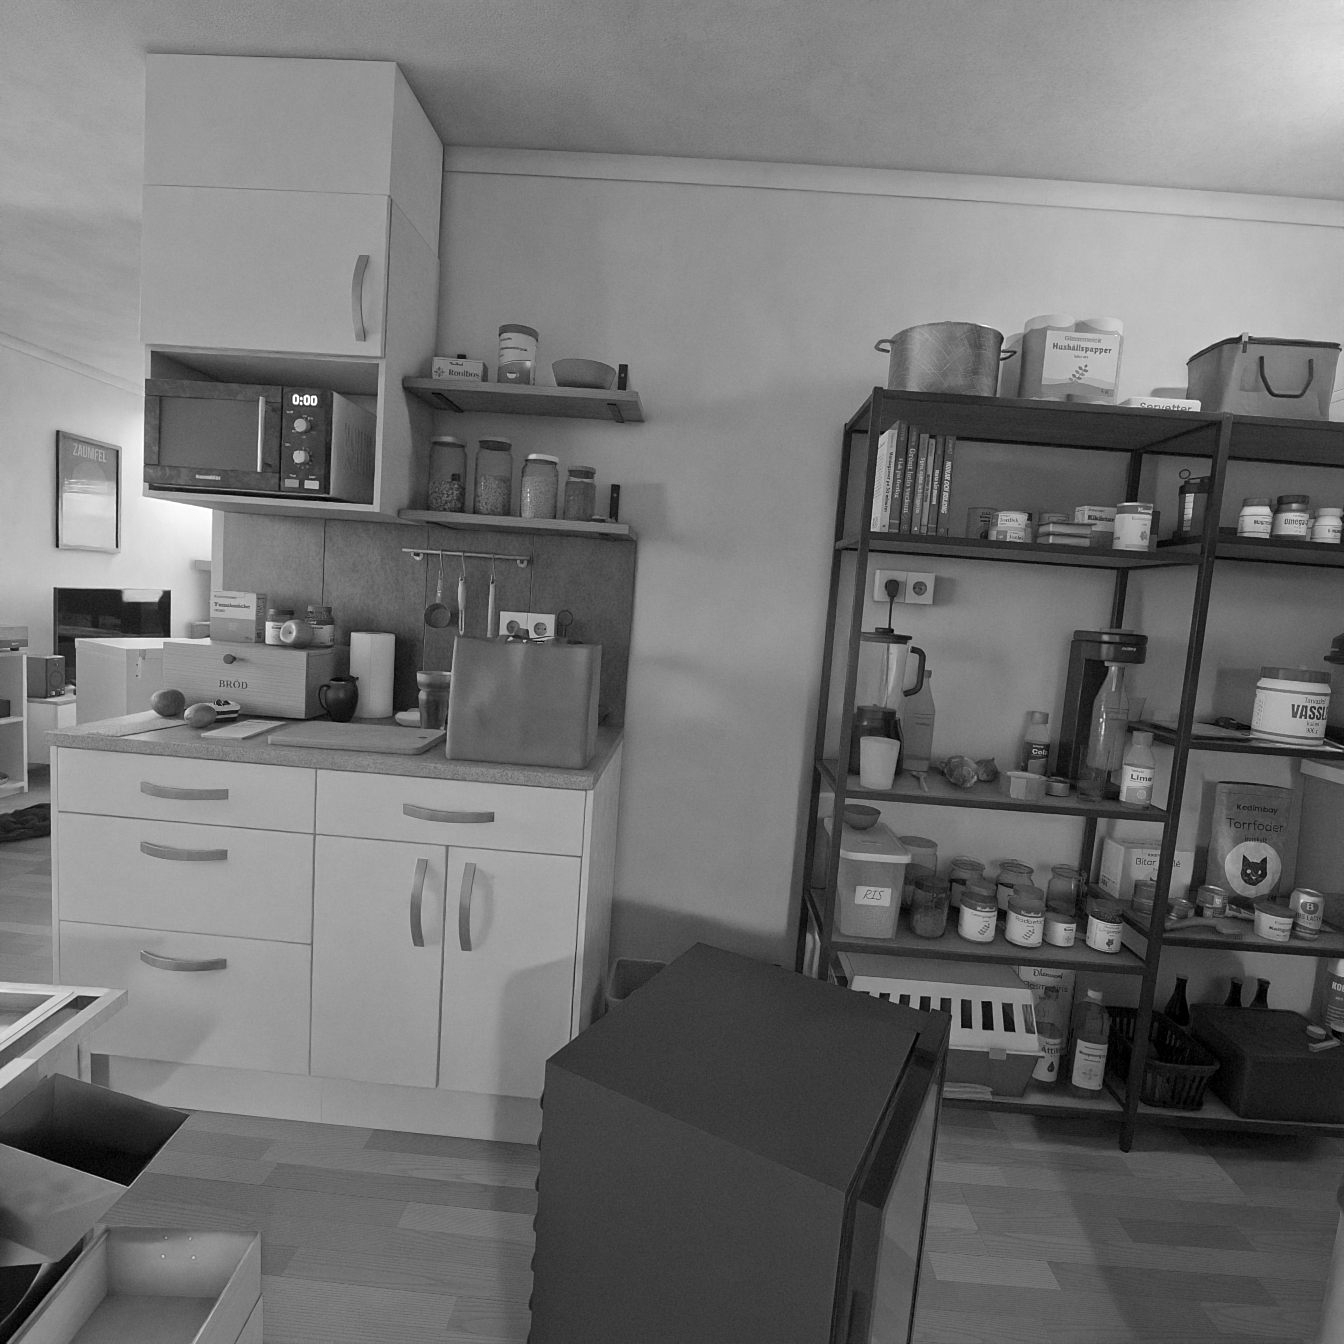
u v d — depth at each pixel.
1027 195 2.022
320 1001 1.669
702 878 2.233
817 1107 0.920
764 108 1.807
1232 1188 1.755
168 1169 1.589
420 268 1.968
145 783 1.626
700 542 2.146
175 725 1.770
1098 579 2.115
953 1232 1.579
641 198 2.069
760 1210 0.835
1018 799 1.830
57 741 1.621
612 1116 0.927
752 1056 1.016
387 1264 1.409
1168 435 1.881
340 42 1.676
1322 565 2.058
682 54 1.645
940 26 1.509
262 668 1.931
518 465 2.145
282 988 1.669
